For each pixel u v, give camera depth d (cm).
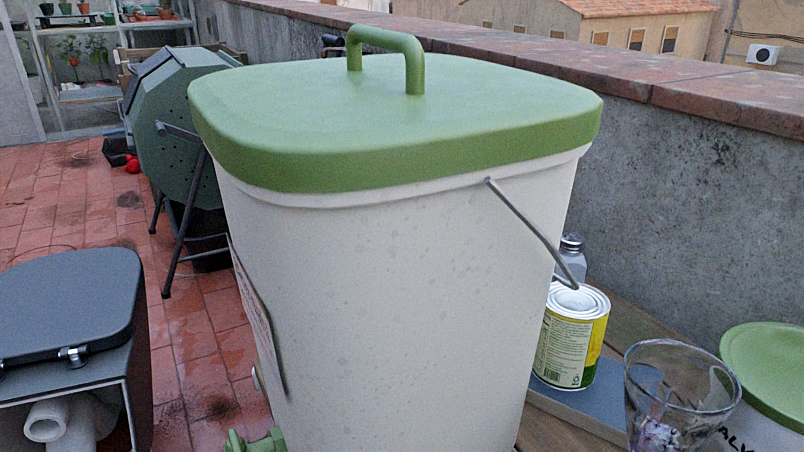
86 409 122.1
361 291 33.3
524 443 55.2
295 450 45.8
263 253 34.3
